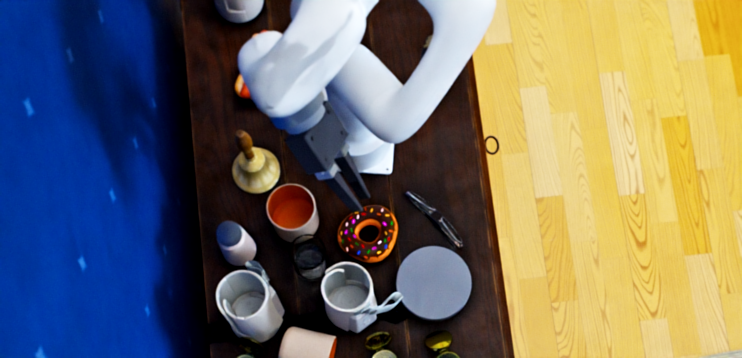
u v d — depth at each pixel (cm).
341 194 117.4
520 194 198.1
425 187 144.9
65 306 90.8
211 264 141.5
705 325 194.2
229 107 146.2
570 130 201.1
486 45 204.0
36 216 85.5
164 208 142.2
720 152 201.3
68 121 98.5
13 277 78.2
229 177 144.1
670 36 205.9
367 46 148.9
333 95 123.6
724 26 206.7
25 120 85.4
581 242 196.6
